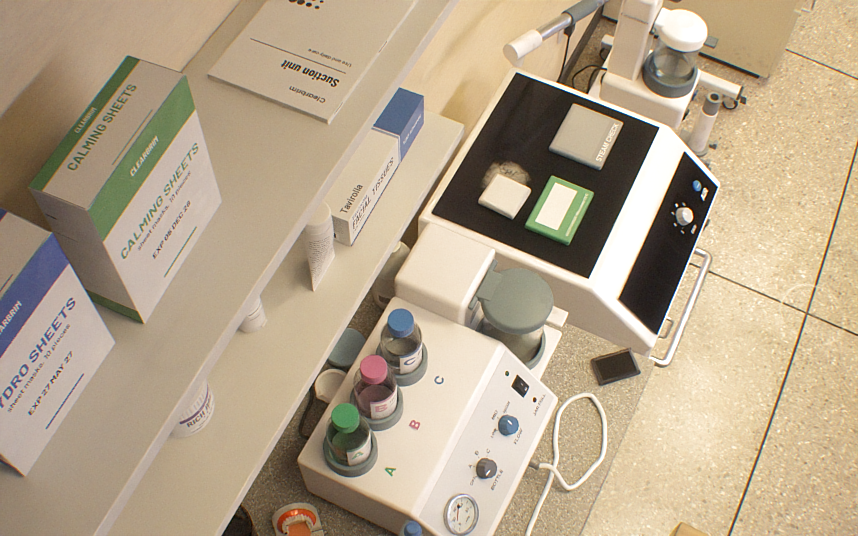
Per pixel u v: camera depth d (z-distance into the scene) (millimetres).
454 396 1556
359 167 1281
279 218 958
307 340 1228
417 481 1487
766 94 3230
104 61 912
